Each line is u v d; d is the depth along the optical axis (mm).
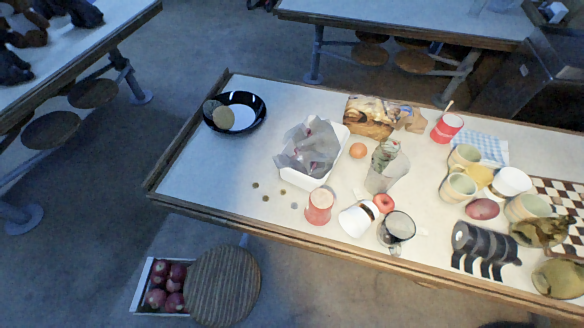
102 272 1375
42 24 1311
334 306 1293
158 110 2146
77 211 1586
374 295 1325
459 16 1625
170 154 907
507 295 671
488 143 958
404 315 1273
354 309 1286
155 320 1246
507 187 757
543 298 657
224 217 781
